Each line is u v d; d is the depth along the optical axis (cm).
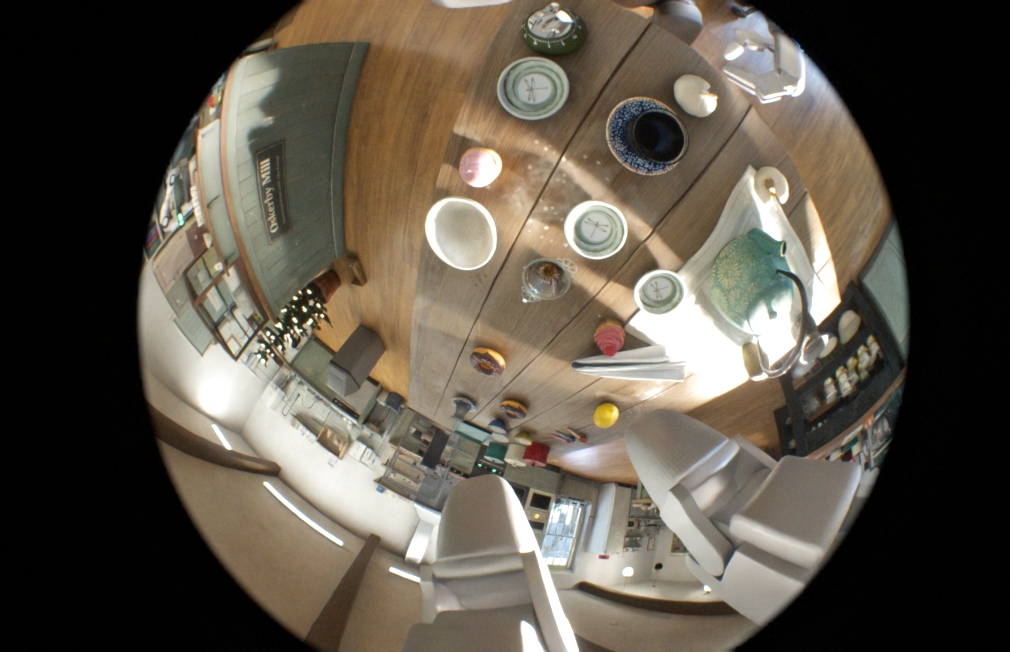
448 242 38.8
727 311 27.6
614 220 32.1
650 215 30.6
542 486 395.5
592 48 15.7
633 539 413.6
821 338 21.9
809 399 72.7
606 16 10.9
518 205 35.7
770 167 15.3
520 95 22.7
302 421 299.4
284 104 35.5
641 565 366.2
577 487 457.0
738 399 163.9
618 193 30.0
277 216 78.2
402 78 68.9
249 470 128.0
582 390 66.8
